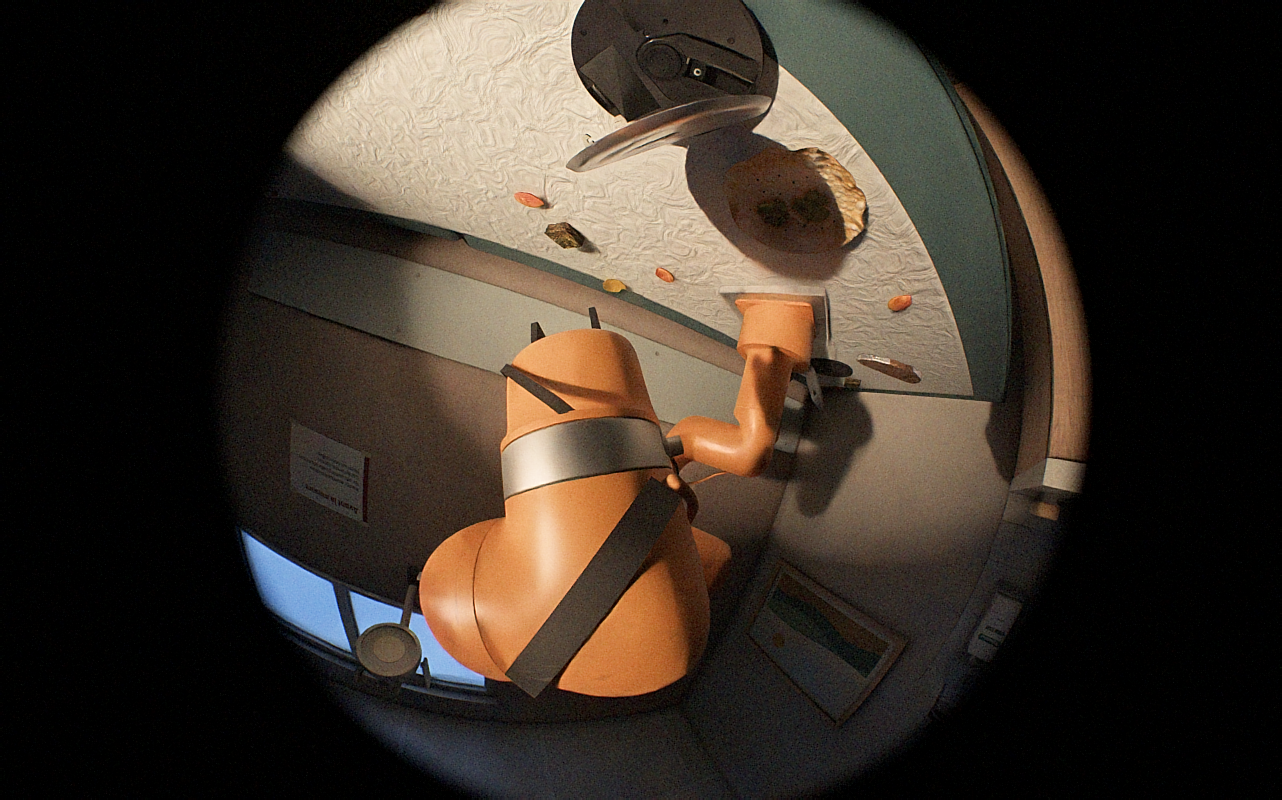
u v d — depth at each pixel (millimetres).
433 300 490
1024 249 148
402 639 245
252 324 253
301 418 359
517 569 71
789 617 701
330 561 377
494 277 550
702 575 86
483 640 57
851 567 606
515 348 574
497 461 582
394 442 480
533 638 57
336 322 389
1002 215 248
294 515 332
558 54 99
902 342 347
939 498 447
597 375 114
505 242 438
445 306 503
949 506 414
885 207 153
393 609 492
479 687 582
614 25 74
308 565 334
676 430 429
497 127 171
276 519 295
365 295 416
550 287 603
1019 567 187
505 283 562
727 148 168
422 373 503
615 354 124
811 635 598
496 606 62
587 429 89
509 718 575
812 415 942
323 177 186
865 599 519
